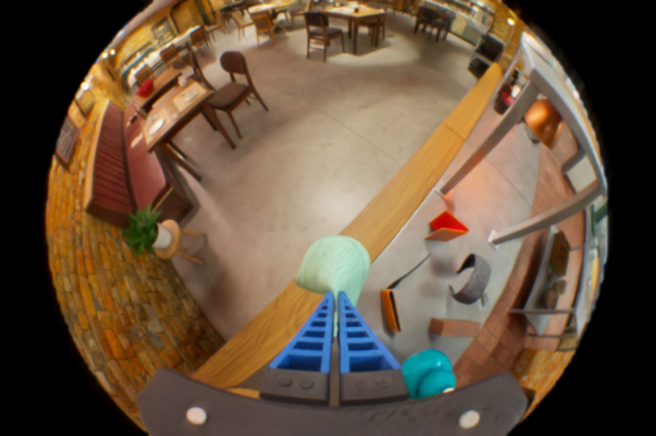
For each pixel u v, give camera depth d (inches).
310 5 95.07
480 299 19.25
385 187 24.47
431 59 95.45
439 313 19.33
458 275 20.52
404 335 18.90
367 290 20.80
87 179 29.01
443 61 95.52
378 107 77.80
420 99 79.74
